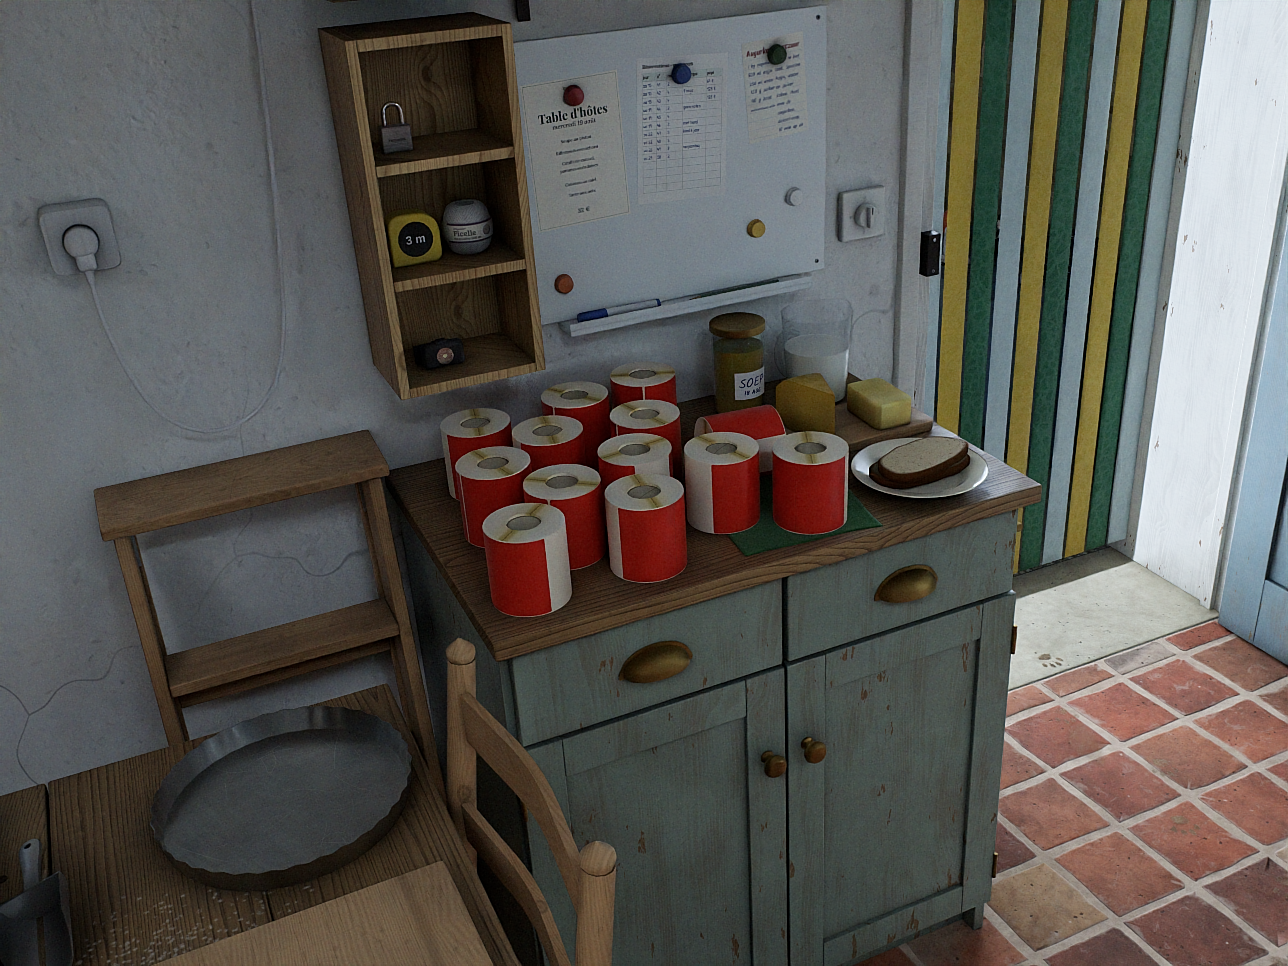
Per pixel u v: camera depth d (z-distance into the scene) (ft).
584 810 5.546
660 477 5.342
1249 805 7.935
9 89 5.072
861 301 7.191
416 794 4.657
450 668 4.407
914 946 7.084
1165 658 9.345
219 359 5.822
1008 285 8.975
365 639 6.068
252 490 5.739
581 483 5.334
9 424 5.559
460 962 3.861
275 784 4.746
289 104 5.522
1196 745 8.463
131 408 5.743
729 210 6.552
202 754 4.840
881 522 5.593
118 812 4.662
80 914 4.219
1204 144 8.925
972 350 9.075
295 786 4.729
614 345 6.642
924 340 7.463
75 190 5.306
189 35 5.254
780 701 5.744
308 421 6.112
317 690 6.718
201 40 5.282
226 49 5.336
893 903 6.702
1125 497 10.360
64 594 5.957
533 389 6.546
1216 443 9.457
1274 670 9.141
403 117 5.421
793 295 6.979
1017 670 9.306
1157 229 9.351
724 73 6.242
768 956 6.407
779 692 5.719
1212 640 9.513
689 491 5.578
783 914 6.328
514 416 6.562
